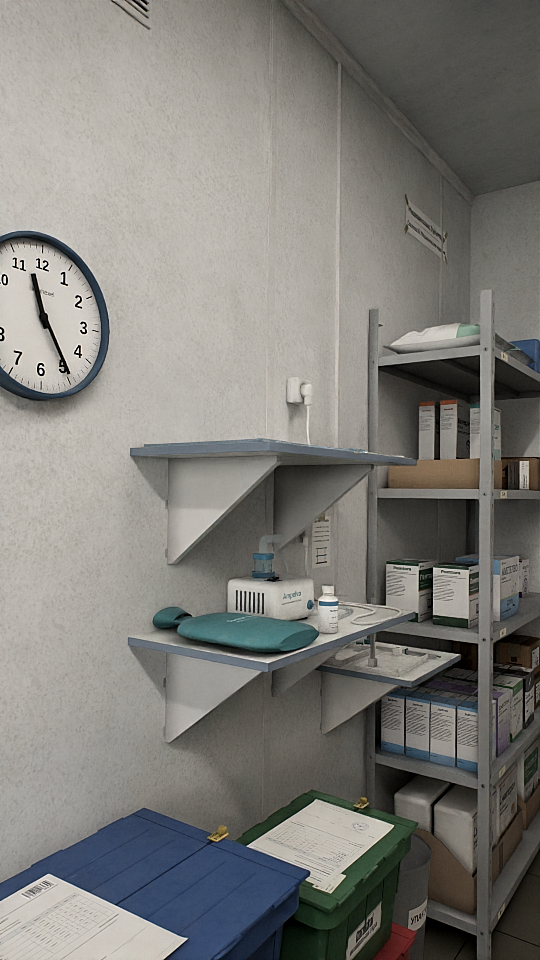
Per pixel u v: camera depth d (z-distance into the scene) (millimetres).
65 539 1226
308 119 1915
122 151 1338
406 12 1896
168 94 1446
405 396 2472
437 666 1847
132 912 1005
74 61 1242
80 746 1254
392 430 2379
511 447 2944
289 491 1744
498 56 2082
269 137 1753
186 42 1493
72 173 1238
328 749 2011
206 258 1549
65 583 1226
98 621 1289
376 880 1371
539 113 2390
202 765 1539
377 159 2279
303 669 1711
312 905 1232
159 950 921
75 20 1243
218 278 1585
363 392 2196
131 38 1358
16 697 1143
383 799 2322
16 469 1143
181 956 910
